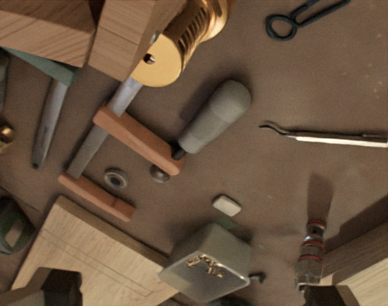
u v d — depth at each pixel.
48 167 0.592
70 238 0.672
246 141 0.457
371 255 0.460
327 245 0.535
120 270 0.695
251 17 0.360
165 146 0.482
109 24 0.169
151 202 0.576
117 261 0.677
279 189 0.491
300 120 0.419
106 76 0.450
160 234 0.622
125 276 0.705
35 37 0.170
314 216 0.506
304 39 0.360
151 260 0.645
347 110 0.395
